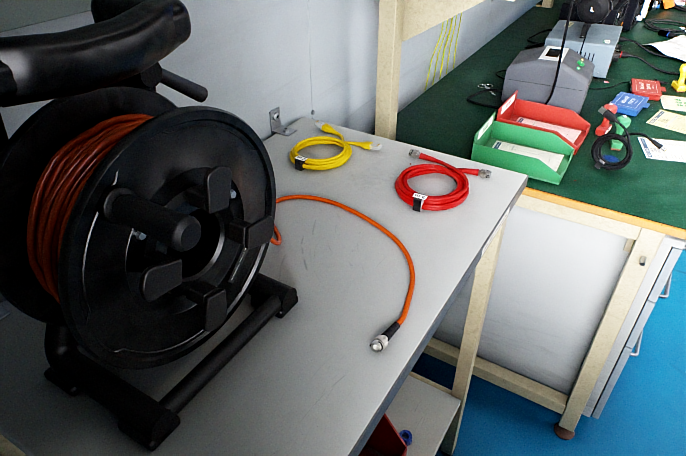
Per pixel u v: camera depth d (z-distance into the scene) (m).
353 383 0.513
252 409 0.490
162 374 0.523
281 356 0.541
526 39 1.830
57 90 0.351
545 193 1.017
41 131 0.402
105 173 0.350
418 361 1.559
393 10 1.001
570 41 1.477
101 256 0.372
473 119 1.295
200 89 0.532
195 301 0.457
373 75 1.258
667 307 1.739
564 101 1.284
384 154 0.898
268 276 0.642
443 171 0.825
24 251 0.421
